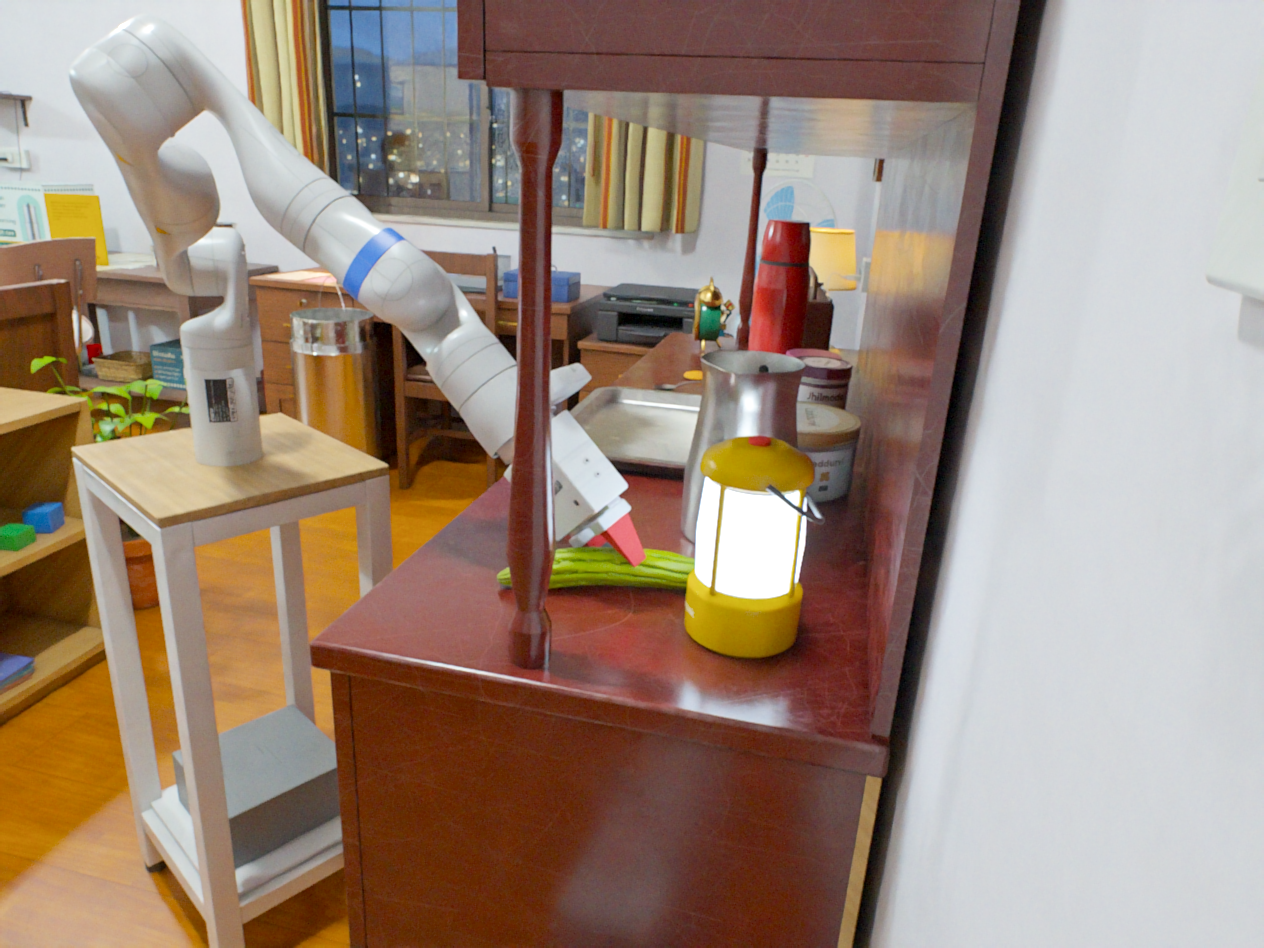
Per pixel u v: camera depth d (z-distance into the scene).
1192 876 0.182
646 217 3.375
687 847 0.673
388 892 0.768
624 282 3.629
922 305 0.632
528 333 0.587
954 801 0.430
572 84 0.517
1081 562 0.281
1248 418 0.183
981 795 0.376
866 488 1.017
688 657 0.693
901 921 0.542
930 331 0.558
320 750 1.495
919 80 0.472
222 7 3.679
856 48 0.475
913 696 0.615
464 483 3.459
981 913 0.350
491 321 3.054
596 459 0.745
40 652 2.074
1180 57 0.251
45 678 1.984
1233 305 0.197
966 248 0.493
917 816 0.533
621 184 3.397
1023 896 0.297
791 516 0.668
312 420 3.094
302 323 2.993
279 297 3.346
